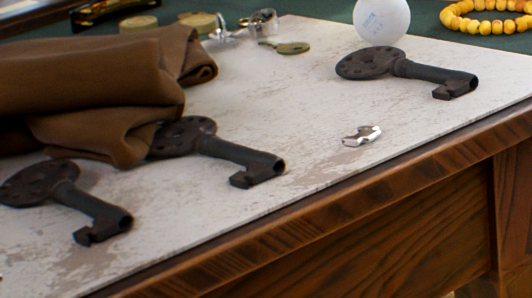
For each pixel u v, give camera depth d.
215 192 0.582
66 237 0.539
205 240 0.533
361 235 0.649
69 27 0.939
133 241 0.532
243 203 0.567
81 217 0.561
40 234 0.544
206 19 0.895
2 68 0.609
